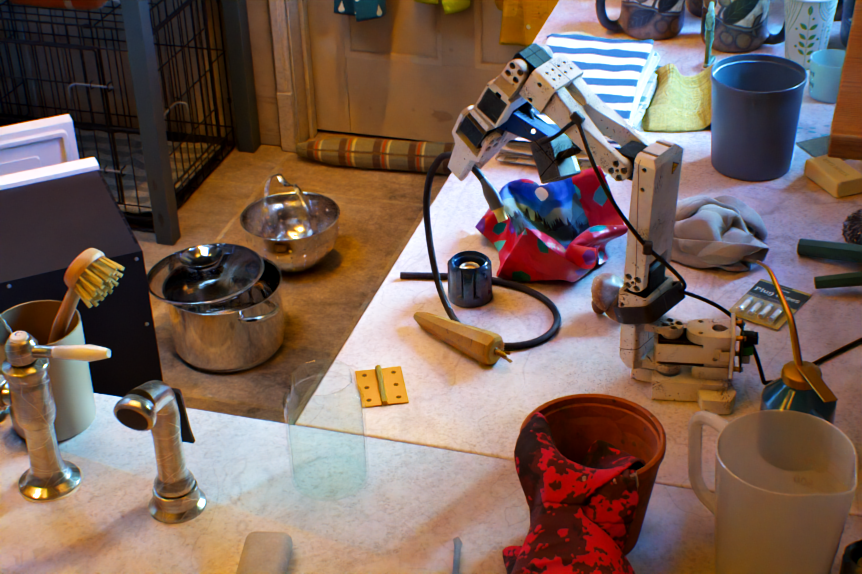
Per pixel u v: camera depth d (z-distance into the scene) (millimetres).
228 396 3117
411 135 4057
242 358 3159
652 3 2232
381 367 1570
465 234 1798
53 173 2721
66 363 1440
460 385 1538
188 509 1375
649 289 1459
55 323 1435
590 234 1691
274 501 1394
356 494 1398
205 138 4082
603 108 1432
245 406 3085
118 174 3636
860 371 1535
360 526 1360
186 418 1372
